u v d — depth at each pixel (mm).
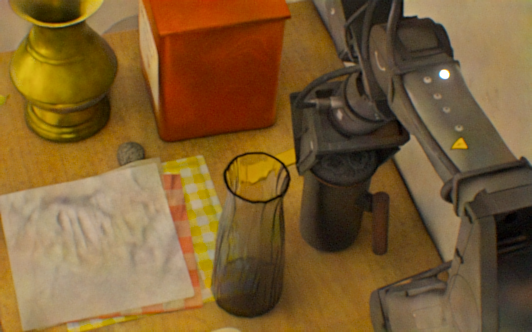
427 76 970
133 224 1347
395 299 1098
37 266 1301
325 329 1276
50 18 1374
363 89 1091
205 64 1341
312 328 1276
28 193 1366
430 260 1346
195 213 1367
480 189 871
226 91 1387
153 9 1303
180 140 1437
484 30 1131
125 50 1536
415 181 1393
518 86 1086
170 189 1385
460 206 902
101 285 1289
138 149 1399
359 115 1123
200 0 1317
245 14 1307
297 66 1537
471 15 1153
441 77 970
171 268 1311
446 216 1321
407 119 980
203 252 1332
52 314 1261
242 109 1420
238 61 1351
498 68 1119
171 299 1284
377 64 1042
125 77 1504
